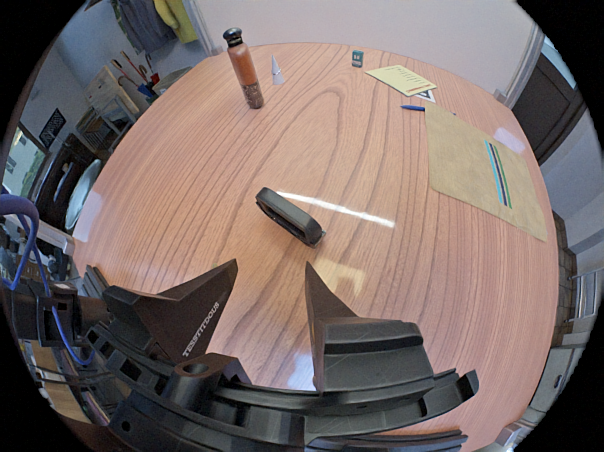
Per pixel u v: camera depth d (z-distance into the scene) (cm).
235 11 37.0
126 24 39.4
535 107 37.3
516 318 13.2
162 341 5.6
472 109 28.7
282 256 21.4
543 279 13.4
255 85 27.2
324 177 24.6
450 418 10.3
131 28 46.0
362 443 10.2
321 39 45.1
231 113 33.1
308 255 21.1
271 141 28.3
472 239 19.0
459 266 18.2
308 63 39.1
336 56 40.2
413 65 37.1
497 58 19.8
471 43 22.2
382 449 8.6
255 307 19.6
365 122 28.0
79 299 12.1
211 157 28.8
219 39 49.9
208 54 55.2
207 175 27.4
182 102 40.2
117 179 32.6
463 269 17.9
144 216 26.5
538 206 17.6
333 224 22.1
